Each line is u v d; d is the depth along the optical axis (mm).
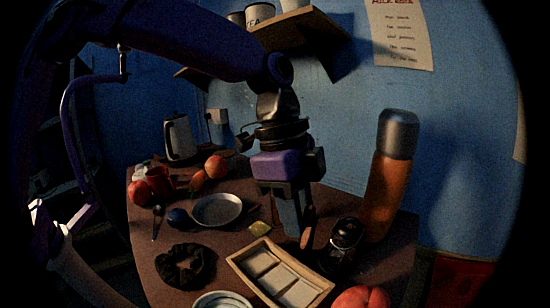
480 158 123
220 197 442
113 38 81
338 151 434
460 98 153
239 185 525
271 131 179
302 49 418
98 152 955
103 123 961
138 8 74
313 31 287
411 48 210
